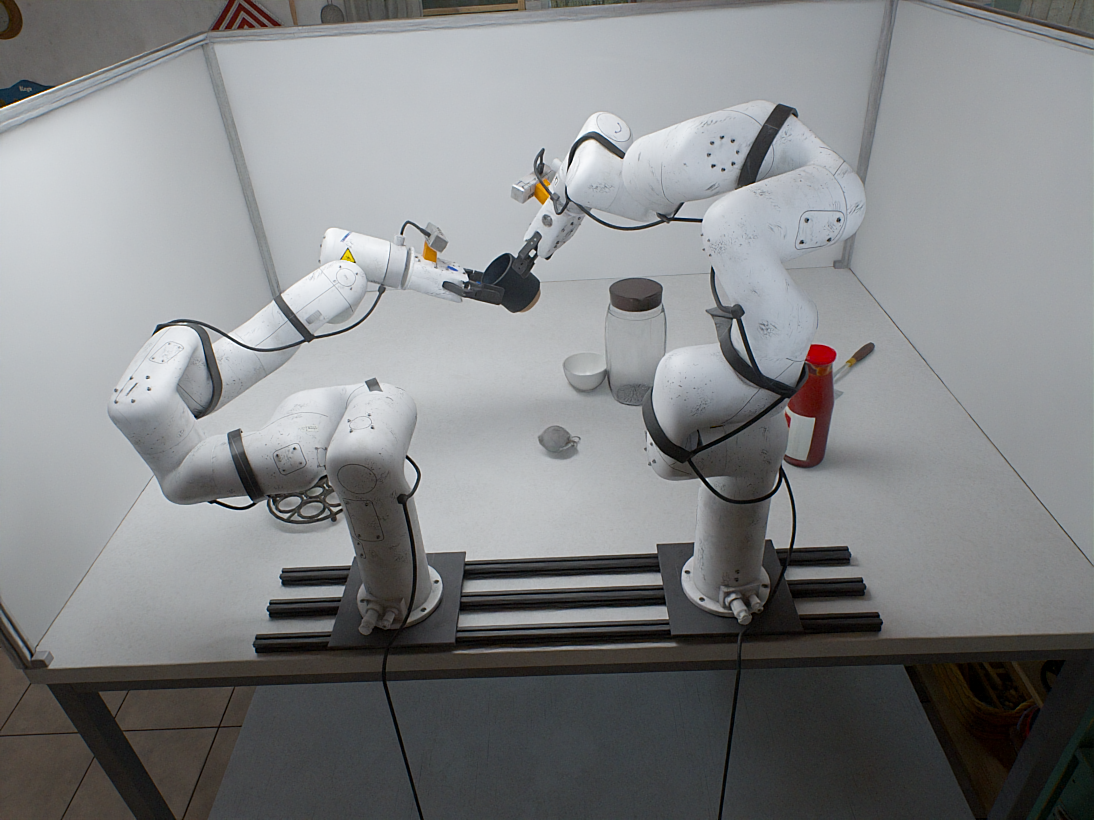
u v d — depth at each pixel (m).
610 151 1.062
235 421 1.610
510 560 1.195
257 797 1.631
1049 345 1.222
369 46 1.773
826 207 0.743
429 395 1.650
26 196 1.159
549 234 1.197
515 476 1.401
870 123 1.844
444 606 1.117
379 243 1.269
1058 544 1.183
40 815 1.870
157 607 1.186
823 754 1.635
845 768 1.606
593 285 2.063
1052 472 1.229
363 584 1.150
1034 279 1.253
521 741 1.701
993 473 1.329
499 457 1.451
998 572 1.143
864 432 1.448
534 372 1.704
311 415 1.019
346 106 1.847
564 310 1.949
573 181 1.034
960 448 1.391
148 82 1.521
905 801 1.543
